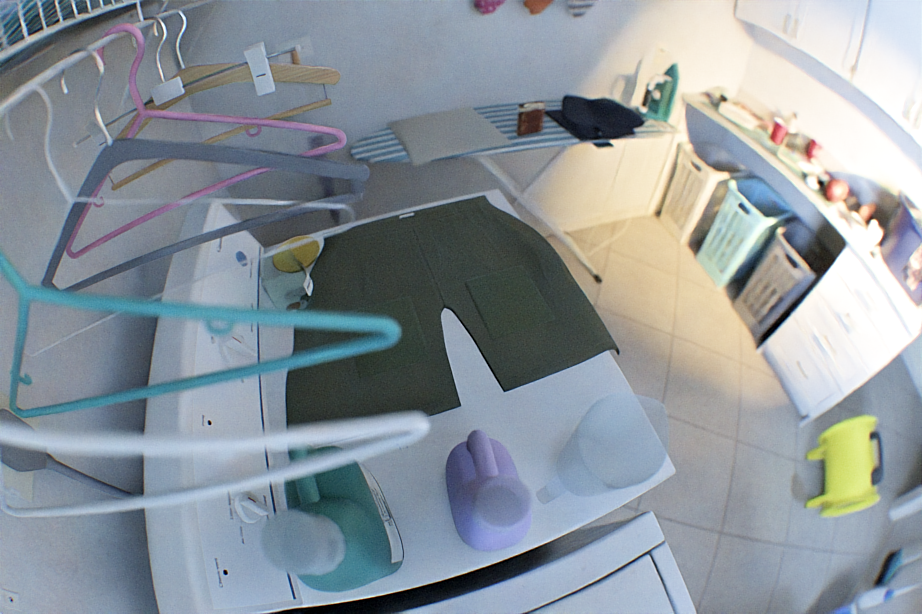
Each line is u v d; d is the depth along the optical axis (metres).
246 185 1.285
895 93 0.449
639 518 0.425
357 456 0.185
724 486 1.153
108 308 0.139
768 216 1.712
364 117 1.255
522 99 1.386
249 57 0.321
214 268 0.568
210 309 0.169
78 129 0.393
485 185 1.694
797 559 0.821
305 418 0.541
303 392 0.569
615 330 1.689
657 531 0.407
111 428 0.402
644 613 0.330
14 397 0.154
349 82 1.129
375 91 1.188
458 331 0.641
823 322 1.069
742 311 1.654
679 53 1.329
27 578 0.104
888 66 0.416
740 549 0.956
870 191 0.914
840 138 1.006
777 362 1.443
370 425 0.166
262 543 0.375
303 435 0.149
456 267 0.727
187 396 0.390
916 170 0.558
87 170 0.434
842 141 0.999
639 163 1.872
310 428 0.153
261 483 0.174
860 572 0.568
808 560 0.791
